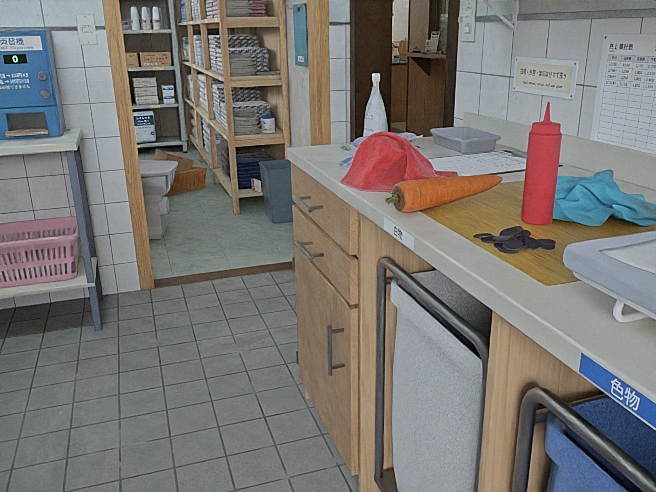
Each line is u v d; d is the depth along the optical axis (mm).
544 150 1009
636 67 1282
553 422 855
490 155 1611
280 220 3936
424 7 6220
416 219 1103
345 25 2869
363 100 2877
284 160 4085
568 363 682
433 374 1205
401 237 1076
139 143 6150
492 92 1800
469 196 1240
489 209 1151
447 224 1069
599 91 1390
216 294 2907
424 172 1345
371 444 1562
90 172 2723
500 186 1312
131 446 1853
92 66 2590
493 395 905
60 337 2525
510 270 867
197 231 3818
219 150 4961
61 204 2727
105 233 2828
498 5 1720
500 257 913
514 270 867
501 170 1444
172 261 3330
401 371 1353
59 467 1770
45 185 2681
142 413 2013
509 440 945
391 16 2811
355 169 1373
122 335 2532
